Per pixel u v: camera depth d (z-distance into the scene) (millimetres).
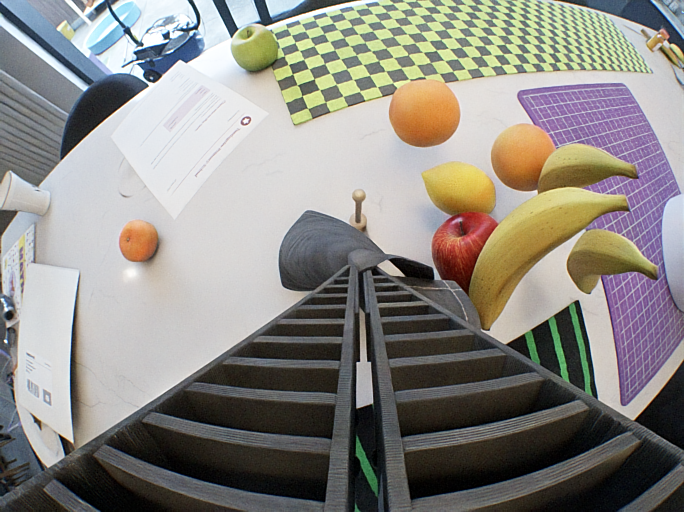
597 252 132
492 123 331
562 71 339
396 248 319
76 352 326
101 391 316
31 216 369
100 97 516
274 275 322
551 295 302
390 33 354
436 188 239
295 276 245
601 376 282
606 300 295
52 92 792
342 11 366
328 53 353
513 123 330
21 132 768
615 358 283
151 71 1298
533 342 294
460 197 229
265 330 54
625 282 292
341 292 82
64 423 261
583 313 296
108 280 335
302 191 332
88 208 353
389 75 343
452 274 215
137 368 318
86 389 318
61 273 334
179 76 370
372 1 371
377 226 323
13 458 1175
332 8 372
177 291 327
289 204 331
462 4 361
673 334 271
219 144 345
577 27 352
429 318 56
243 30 296
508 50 343
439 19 356
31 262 347
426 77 340
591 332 292
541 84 337
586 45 344
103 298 333
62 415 265
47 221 361
